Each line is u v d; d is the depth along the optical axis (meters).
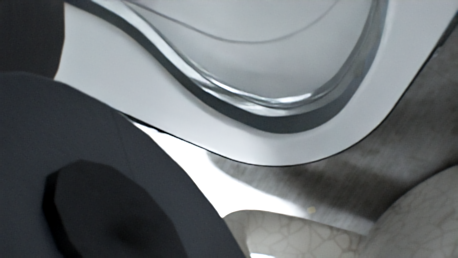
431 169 0.344
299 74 0.249
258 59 0.246
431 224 0.310
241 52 0.245
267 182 0.345
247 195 0.348
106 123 0.050
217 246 0.050
